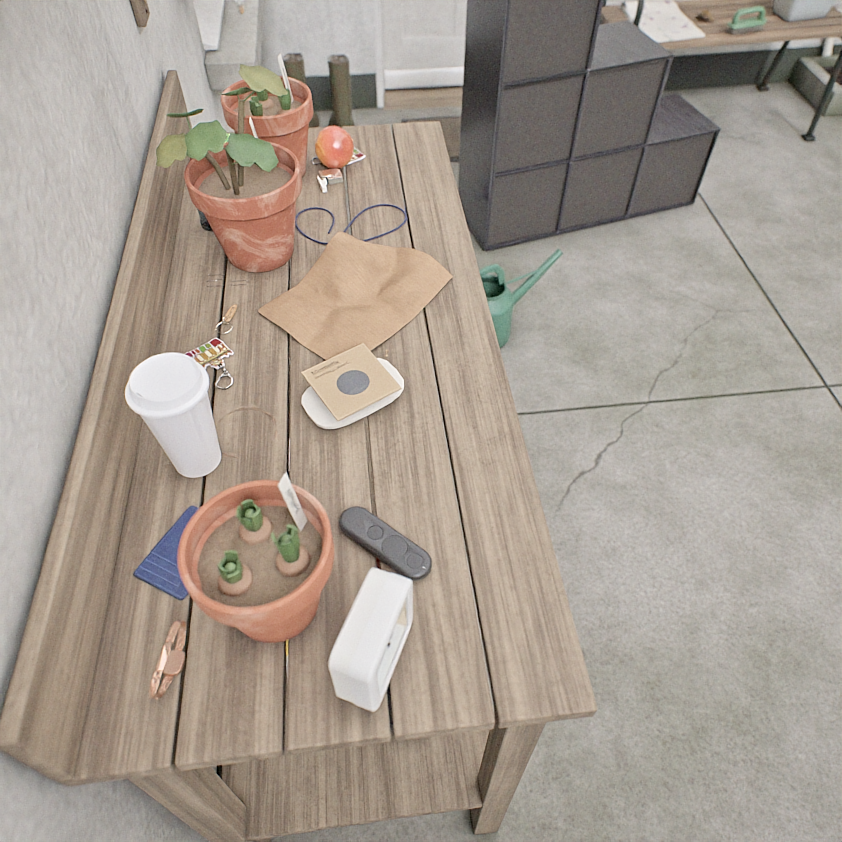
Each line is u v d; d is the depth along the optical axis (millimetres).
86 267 901
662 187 2691
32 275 752
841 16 2891
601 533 1837
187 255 1221
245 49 1874
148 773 705
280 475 921
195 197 1073
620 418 2092
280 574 710
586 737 1514
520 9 1997
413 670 757
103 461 824
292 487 709
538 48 2101
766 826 1414
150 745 709
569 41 2119
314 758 1243
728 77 3420
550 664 761
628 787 1454
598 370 2220
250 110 1264
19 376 703
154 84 1319
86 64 977
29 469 706
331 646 773
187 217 1294
